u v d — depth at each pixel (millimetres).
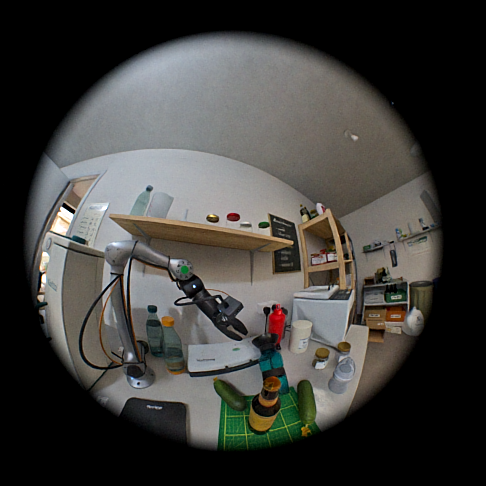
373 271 703
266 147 725
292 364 168
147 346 180
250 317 507
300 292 485
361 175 497
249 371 179
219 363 186
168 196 541
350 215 1355
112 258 133
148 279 379
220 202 664
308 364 135
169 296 398
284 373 108
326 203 1346
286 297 638
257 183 891
